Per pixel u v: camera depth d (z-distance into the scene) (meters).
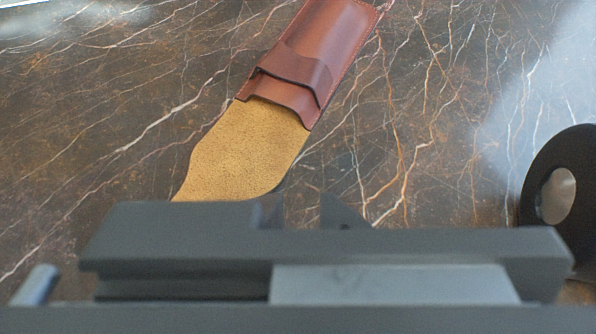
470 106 0.258
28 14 0.268
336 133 0.239
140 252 0.073
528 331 0.057
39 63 0.248
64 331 0.060
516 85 0.271
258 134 0.231
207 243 0.074
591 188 0.163
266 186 0.209
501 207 0.223
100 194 0.208
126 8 0.278
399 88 0.261
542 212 0.195
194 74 0.253
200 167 0.210
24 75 0.242
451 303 0.064
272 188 0.209
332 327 0.059
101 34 0.264
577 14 0.314
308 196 0.217
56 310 0.063
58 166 0.214
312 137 0.237
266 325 0.059
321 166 0.227
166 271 0.073
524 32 0.298
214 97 0.245
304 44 0.250
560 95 0.269
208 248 0.073
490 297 0.065
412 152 0.237
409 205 0.219
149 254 0.072
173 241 0.075
